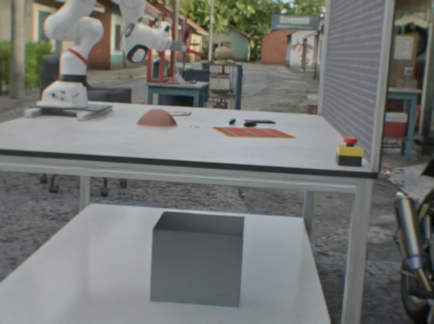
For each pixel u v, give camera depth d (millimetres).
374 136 1847
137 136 2337
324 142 2451
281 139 2470
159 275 2328
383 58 1811
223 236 2291
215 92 8985
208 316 2237
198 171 1905
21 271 2575
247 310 2307
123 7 2789
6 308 2212
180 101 7558
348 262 1931
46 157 1916
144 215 3535
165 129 2583
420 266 2554
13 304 2249
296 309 2341
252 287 2537
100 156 1906
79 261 2730
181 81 6918
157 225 2354
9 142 2041
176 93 6761
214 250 2301
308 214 3629
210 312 2272
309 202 3618
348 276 1926
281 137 2507
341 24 2929
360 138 2208
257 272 2714
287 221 3573
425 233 2607
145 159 1899
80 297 2343
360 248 1912
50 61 4825
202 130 2616
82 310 2230
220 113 3376
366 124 2106
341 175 1870
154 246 2312
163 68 6717
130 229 3250
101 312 2222
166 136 2379
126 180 5337
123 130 2482
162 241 2307
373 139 1861
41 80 4937
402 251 2635
